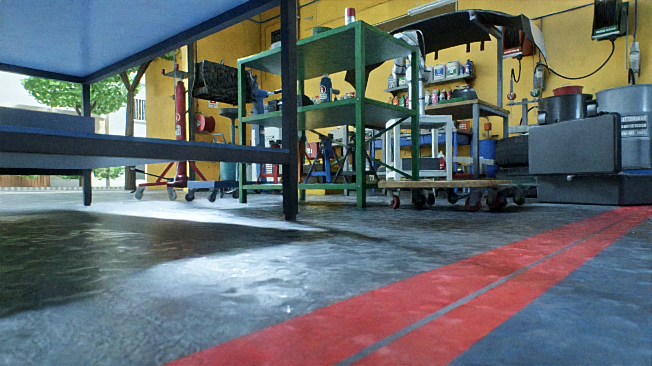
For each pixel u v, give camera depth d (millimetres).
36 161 1706
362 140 2040
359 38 2037
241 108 2650
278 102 2592
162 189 12566
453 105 3509
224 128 8787
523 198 2089
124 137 950
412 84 2461
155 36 1814
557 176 2278
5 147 793
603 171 2019
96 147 907
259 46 9525
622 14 4857
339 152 8059
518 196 2101
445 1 5937
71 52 2037
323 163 2400
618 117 1971
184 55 8218
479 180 1626
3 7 1544
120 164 1970
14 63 2227
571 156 2166
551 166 2274
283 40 1348
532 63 5803
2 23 1692
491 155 5728
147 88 13109
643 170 4385
